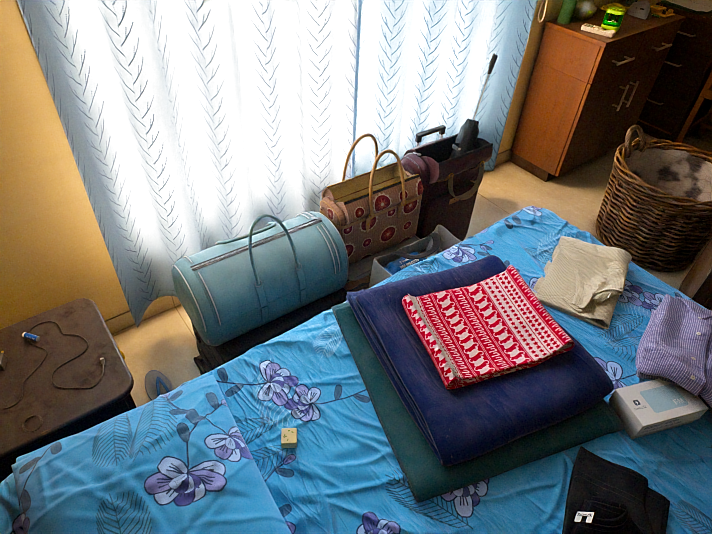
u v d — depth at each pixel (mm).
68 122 1333
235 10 1516
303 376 1322
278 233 1737
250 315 1663
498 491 1121
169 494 962
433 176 2017
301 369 1337
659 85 3191
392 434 1192
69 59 1317
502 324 1368
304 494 1099
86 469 1001
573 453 1194
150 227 1756
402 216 2014
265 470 1138
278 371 1330
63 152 1531
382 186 2069
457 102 2305
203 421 1085
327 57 1776
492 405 1185
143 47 1336
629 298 1570
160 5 1389
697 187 2477
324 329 1431
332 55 1764
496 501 1106
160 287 1952
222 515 941
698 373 1243
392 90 1960
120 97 1438
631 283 1618
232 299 1600
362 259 2038
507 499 1109
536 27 2537
